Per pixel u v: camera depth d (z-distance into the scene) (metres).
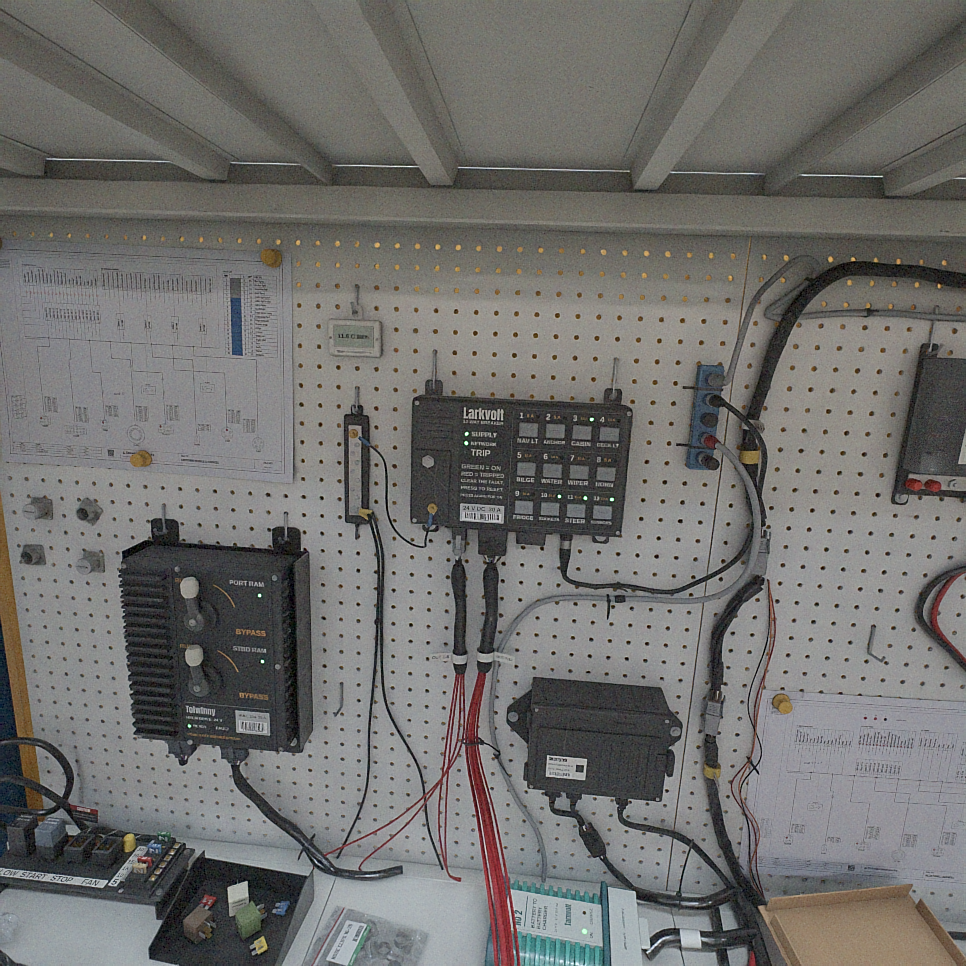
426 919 0.832
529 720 0.779
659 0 0.344
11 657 1.062
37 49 0.427
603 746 0.771
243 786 0.871
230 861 0.911
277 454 0.800
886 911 0.795
